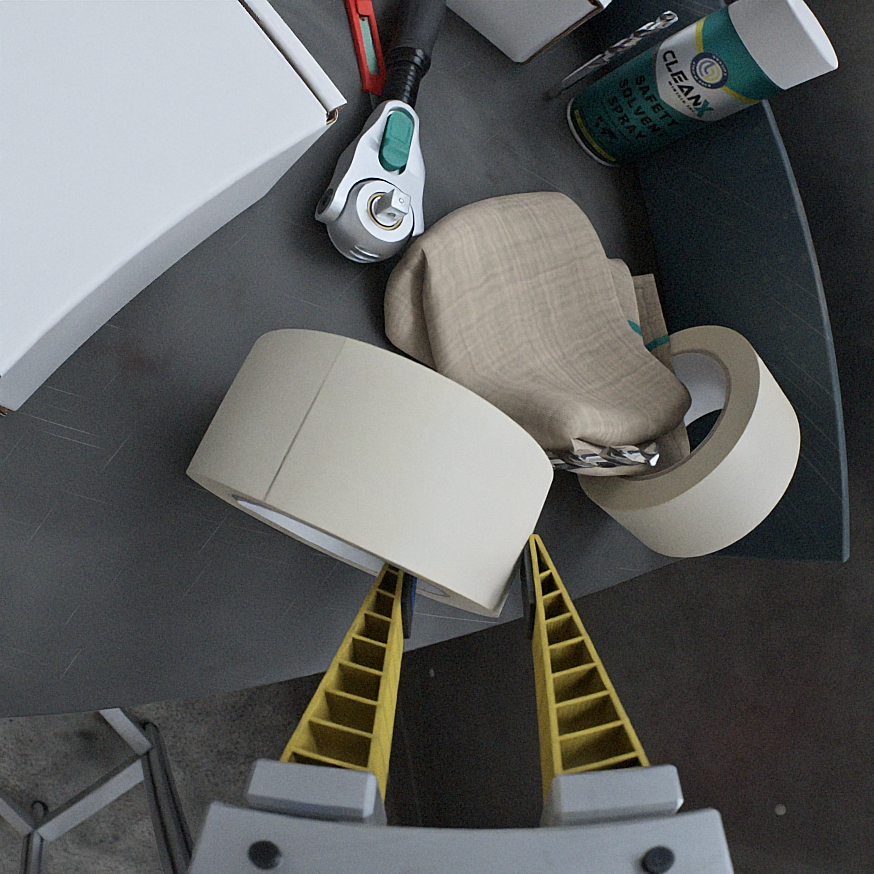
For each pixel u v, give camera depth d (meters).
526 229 0.289
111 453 0.210
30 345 0.132
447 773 1.052
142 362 0.219
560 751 0.119
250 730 1.047
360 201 0.238
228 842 0.081
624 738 0.118
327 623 0.251
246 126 0.165
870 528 0.388
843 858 0.355
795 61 0.224
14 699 0.173
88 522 0.202
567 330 0.305
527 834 0.086
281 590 0.242
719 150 0.327
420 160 0.266
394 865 0.080
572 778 0.104
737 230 0.328
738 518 0.254
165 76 0.147
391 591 0.176
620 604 0.649
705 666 0.542
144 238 0.149
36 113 0.123
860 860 0.337
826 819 0.387
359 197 0.238
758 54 0.234
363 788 0.102
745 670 0.498
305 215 0.261
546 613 0.164
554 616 0.166
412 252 0.254
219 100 0.159
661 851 0.077
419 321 0.271
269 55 0.167
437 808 1.101
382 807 0.111
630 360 0.304
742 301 0.333
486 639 0.895
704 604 0.545
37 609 0.186
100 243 0.141
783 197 0.294
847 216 0.378
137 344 0.218
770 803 0.450
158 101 0.147
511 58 0.339
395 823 1.181
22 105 0.120
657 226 0.384
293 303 0.255
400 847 0.083
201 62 0.153
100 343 0.210
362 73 0.280
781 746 0.450
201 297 0.234
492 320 0.279
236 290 0.242
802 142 0.398
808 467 0.303
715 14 0.244
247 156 0.166
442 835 0.086
